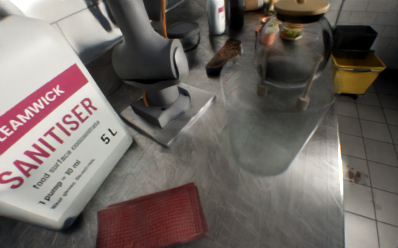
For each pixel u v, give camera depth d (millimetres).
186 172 273
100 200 260
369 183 1012
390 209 899
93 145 245
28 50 159
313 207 214
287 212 215
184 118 335
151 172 282
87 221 241
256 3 716
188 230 202
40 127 179
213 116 348
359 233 855
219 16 572
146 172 283
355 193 989
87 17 376
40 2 294
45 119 182
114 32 446
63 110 198
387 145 1155
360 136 1238
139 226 210
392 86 1531
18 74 154
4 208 162
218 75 444
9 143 156
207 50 549
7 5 170
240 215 221
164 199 230
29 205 180
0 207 159
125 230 209
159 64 262
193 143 310
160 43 257
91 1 375
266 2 647
